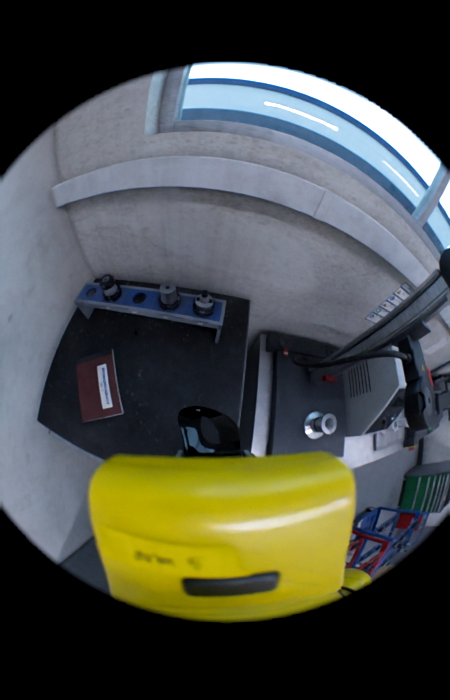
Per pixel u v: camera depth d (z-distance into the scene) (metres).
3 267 0.141
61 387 0.399
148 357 0.510
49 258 0.324
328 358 0.619
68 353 0.454
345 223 0.295
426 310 0.214
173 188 0.316
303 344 0.812
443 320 0.442
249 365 0.999
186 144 0.205
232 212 0.378
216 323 0.472
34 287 0.296
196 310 0.457
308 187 0.247
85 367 0.440
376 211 0.253
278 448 0.583
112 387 0.436
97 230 0.409
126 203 0.340
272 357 0.807
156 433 0.417
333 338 0.841
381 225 0.276
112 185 0.249
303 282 0.560
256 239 0.446
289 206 0.302
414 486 0.810
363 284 0.491
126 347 0.511
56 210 0.254
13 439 0.178
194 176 0.260
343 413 0.683
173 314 0.463
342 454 0.588
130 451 0.377
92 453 0.341
